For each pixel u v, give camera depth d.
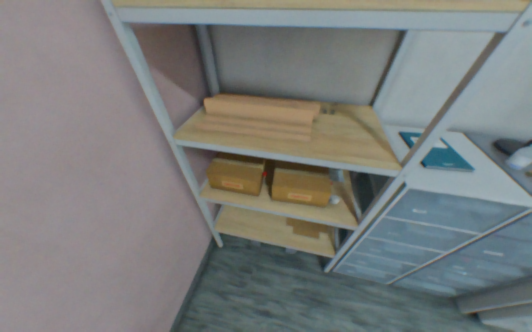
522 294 0.760
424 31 0.581
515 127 0.712
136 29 0.481
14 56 0.290
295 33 0.658
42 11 0.312
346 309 1.005
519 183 0.546
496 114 0.695
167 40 0.588
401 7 0.276
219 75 0.828
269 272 1.140
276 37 0.679
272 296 1.048
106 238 0.487
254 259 1.197
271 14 0.317
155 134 0.598
